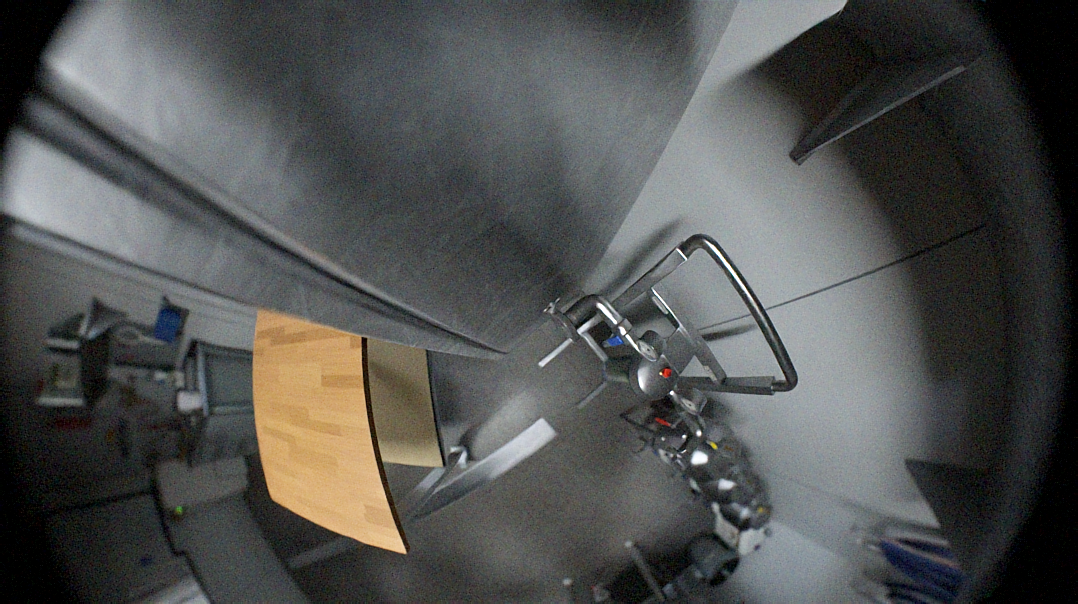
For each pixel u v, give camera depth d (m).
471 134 0.115
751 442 0.618
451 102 0.086
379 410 0.847
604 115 0.168
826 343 0.213
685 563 0.789
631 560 0.874
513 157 0.158
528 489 1.099
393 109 0.069
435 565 0.887
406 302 0.219
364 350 0.447
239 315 0.734
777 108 0.115
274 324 0.456
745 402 0.581
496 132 0.125
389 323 0.222
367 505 0.332
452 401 1.248
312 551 0.755
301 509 0.297
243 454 0.720
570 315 0.451
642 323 1.020
